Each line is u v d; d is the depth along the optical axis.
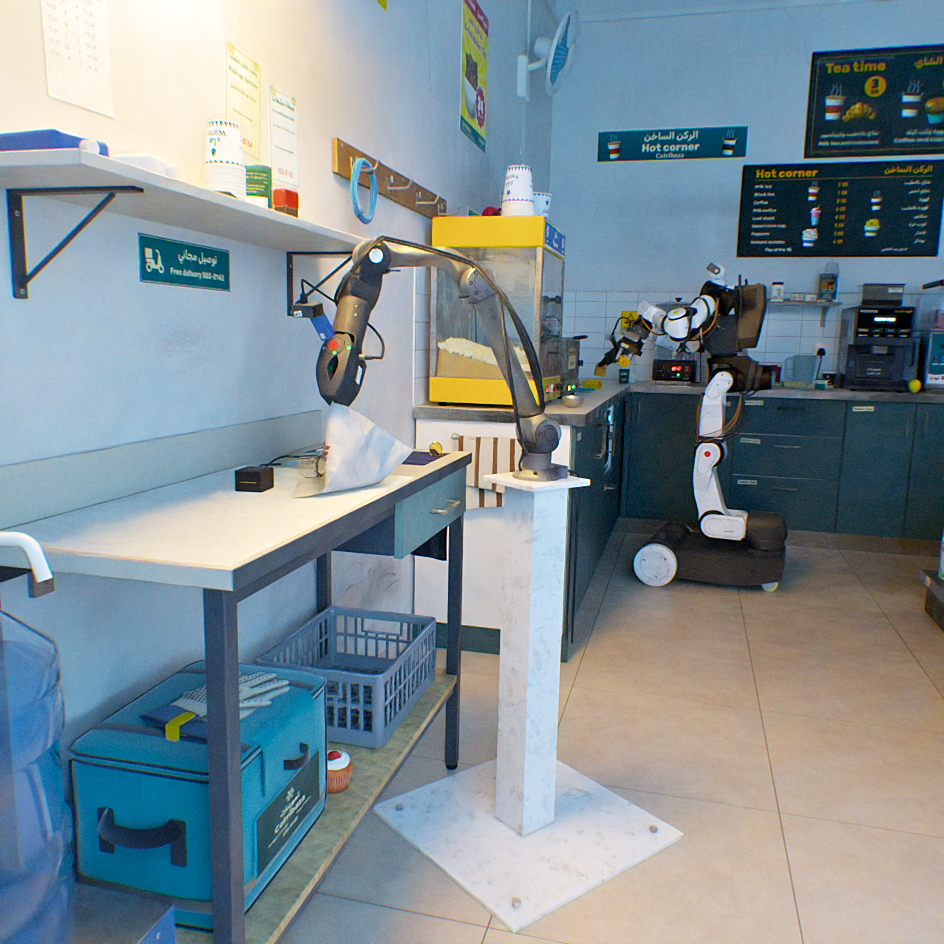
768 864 1.849
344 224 2.306
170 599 1.622
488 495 2.918
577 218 5.347
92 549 1.091
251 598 1.931
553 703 1.913
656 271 5.271
